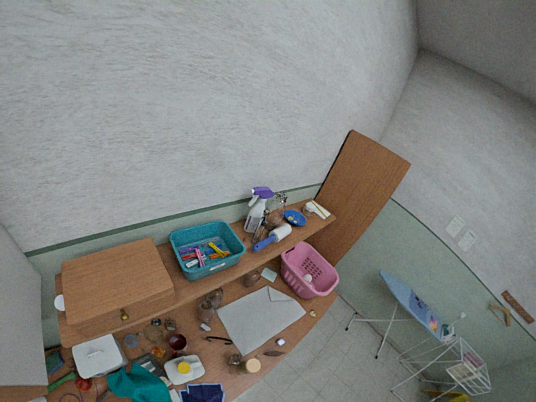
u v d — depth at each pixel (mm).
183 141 392
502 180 684
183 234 543
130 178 352
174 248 469
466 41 452
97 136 247
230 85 372
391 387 1160
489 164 765
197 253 542
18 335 99
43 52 88
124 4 124
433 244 1312
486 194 832
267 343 798
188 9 194
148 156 354
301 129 657
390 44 630
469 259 1001
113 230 388
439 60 828
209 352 679
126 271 337
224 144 480
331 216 1070
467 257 1019
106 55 168
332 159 1034
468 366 614
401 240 1579
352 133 924
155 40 206
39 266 241
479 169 855
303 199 1110
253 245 642
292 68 439
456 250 1117
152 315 364
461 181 1020
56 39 91
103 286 283
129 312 300
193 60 280
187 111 351
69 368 313
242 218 782
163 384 463
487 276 827
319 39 407
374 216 931
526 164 479
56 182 220
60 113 167
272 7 269
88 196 294
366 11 390
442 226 1226
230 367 647
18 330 104
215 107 388
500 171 688
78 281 258
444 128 1040
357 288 2053
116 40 161
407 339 1521
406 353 1503
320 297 1139
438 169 1182
